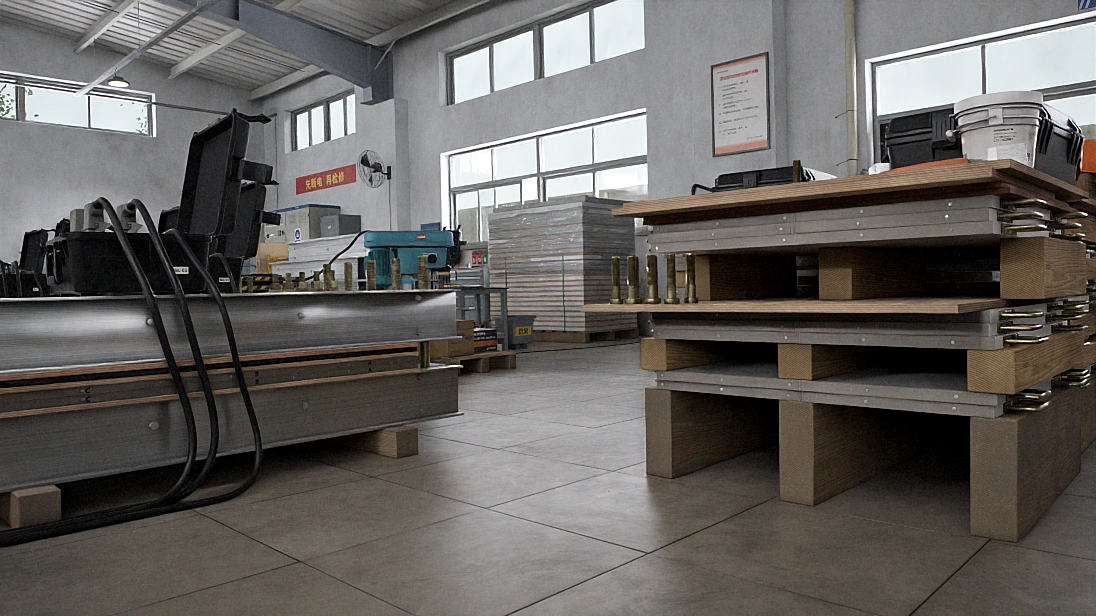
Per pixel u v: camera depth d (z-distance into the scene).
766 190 1.832
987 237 1.692
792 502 1.881
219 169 2.601
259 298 2.270
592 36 9.119
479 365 5.039
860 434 2.044
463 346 4.968
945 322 1.628
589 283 7.561
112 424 1.980
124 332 2.002
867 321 1.745
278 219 3.941
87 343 1.938
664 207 1.994
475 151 10.579
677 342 2.168
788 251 2.221
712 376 2.032
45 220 12.009
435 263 5.523
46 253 2.371
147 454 2.042
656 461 2.180
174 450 2.093
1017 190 1.574
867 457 2.079
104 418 1.966
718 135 7.464
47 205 12.028
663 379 2.142
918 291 2.321
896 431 2.234
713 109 7.484
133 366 1.960
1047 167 2.063
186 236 2.325
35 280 5.424
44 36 11.983
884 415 2.167
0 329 1.802
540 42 9.729
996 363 1.552
